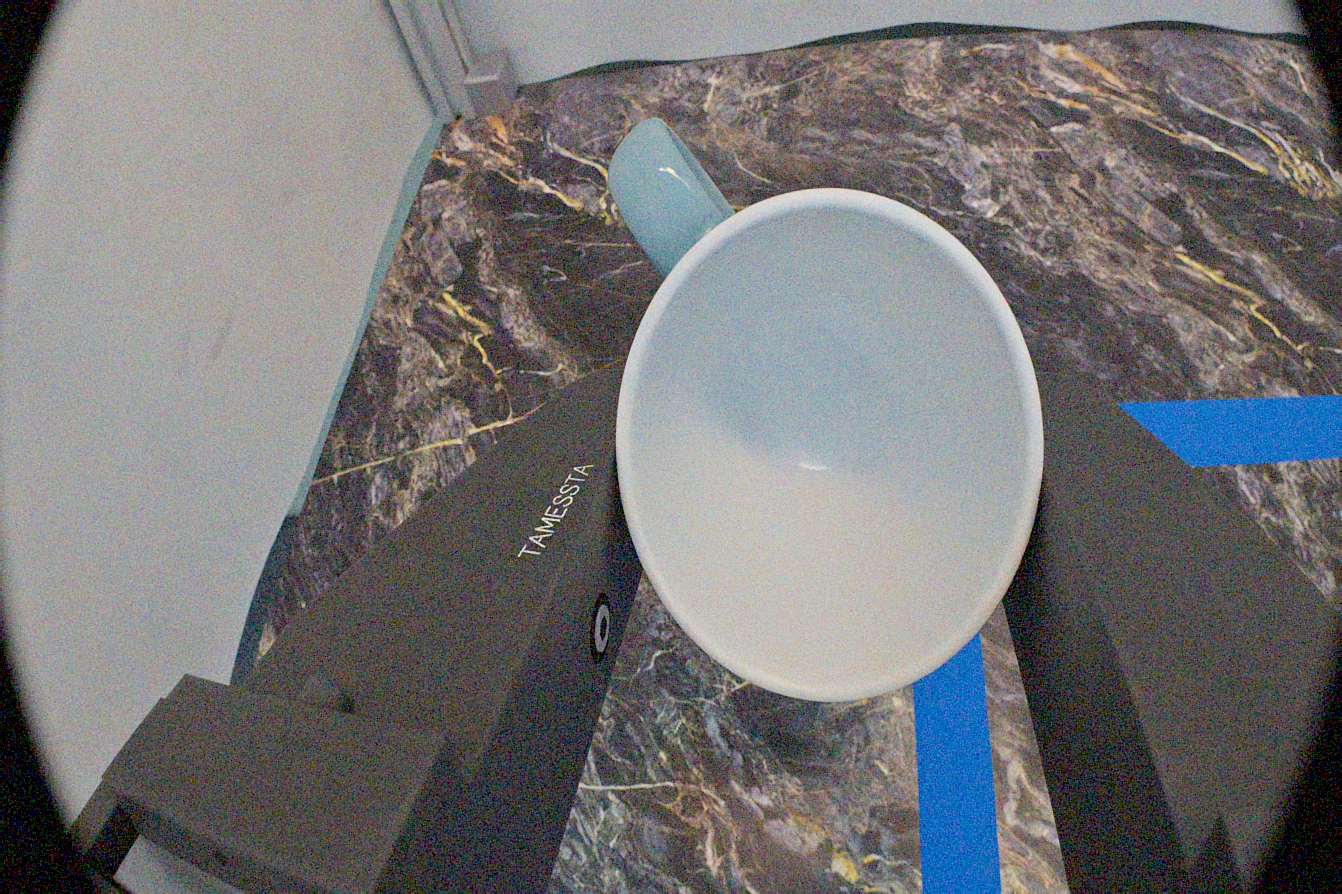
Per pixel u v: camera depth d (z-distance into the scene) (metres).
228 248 0.288
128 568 0.239
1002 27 0.483
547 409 0.108
